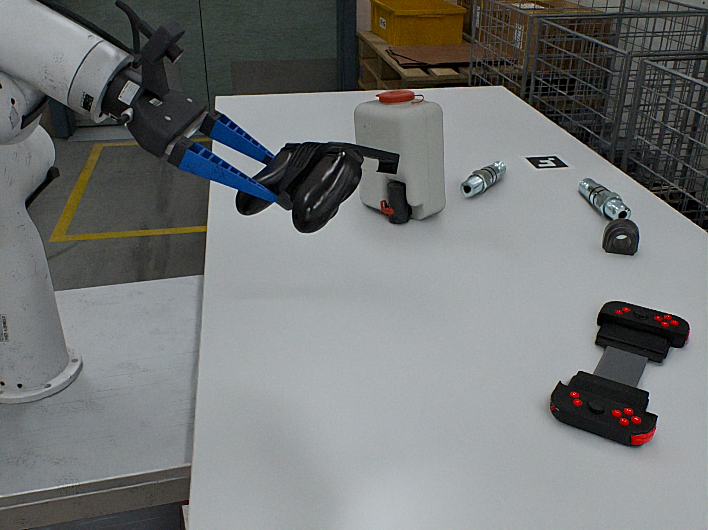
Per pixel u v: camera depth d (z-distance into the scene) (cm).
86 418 83.4
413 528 57.4
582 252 101.2
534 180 126.4
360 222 110.3
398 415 69.7
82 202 303.8
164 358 94.1
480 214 113.1
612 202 109.9
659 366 77.0
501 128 154.0
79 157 354.9
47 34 65.8
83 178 328.8
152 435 80.8
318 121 158.4
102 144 372.8
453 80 290.6
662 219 111.4
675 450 65.4
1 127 65.2
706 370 76.4
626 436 64.9
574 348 80.0
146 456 77.8
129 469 76.1
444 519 58.2
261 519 58.2
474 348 80.0
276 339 81.5
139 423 82.7
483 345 80.5
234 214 112.9
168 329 100.4
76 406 85.4
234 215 112.6
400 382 74.4
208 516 58.5
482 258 99.5
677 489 61.2
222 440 66.5
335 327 83.8
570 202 117.5
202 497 60.3
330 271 96.1
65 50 66.0
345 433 67.4
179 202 304.0
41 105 71.1
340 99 175.1
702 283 93.3
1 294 80.6
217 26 385.7
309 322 84.7
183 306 105.9
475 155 138.2
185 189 317.2
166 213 293.6
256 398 72.0
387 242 104.0
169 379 90.1
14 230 78.4
